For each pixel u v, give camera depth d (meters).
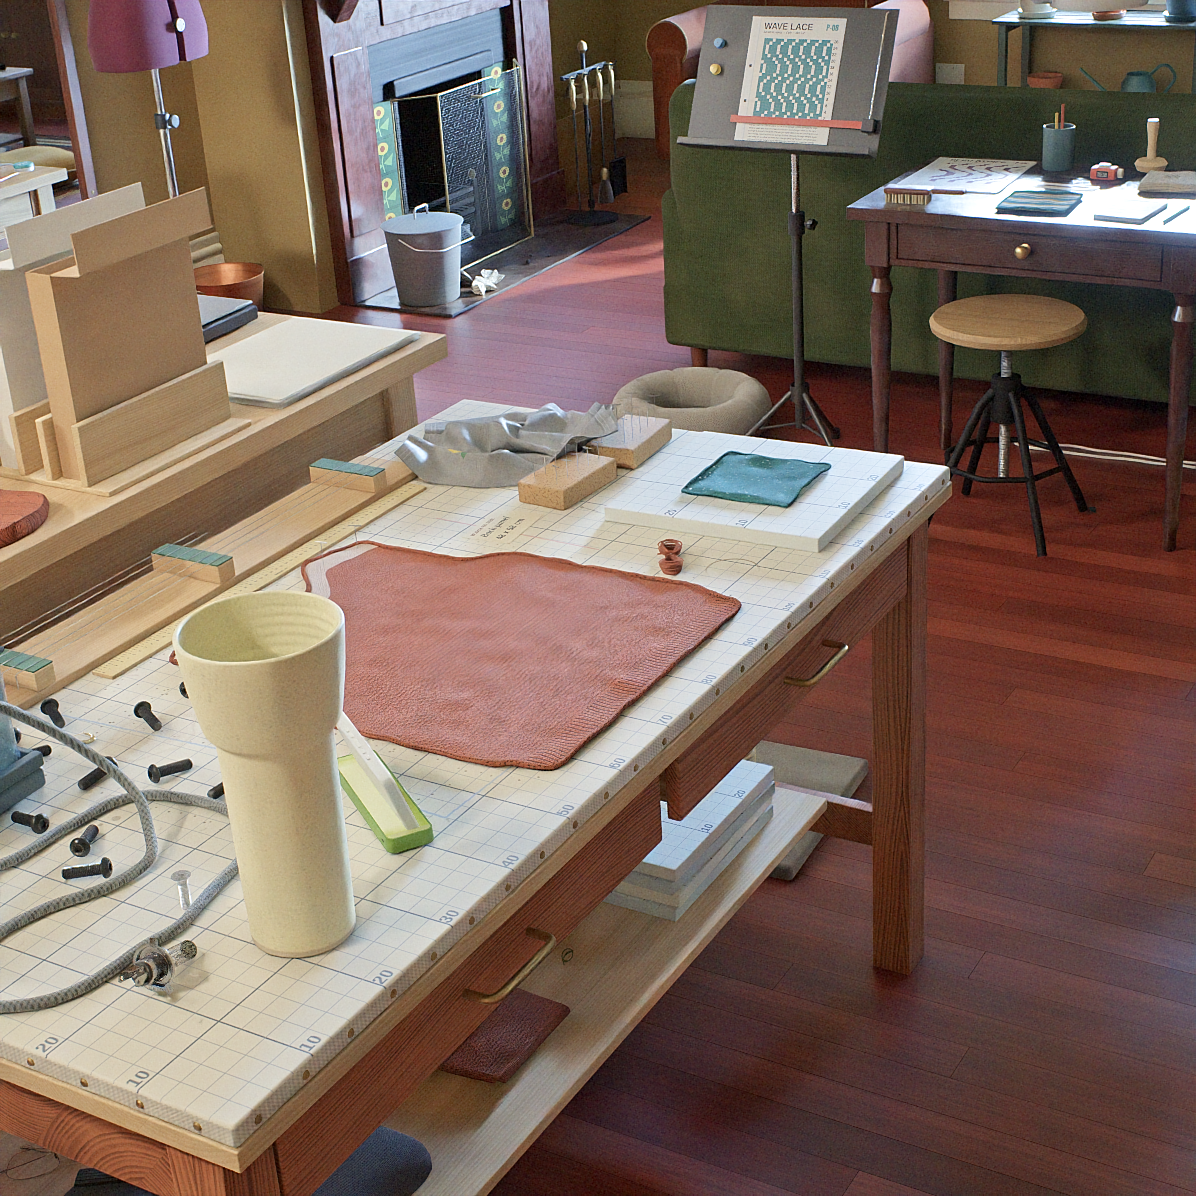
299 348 2.948
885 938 2.947
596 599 2.328
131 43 5.146
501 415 2.881
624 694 2.105
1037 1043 2.791
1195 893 3.102
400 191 6.484
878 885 2.914
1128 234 4.000
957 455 4.342
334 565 2.467
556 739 2.025
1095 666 3.817
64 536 2.383
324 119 6.166
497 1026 2.419
